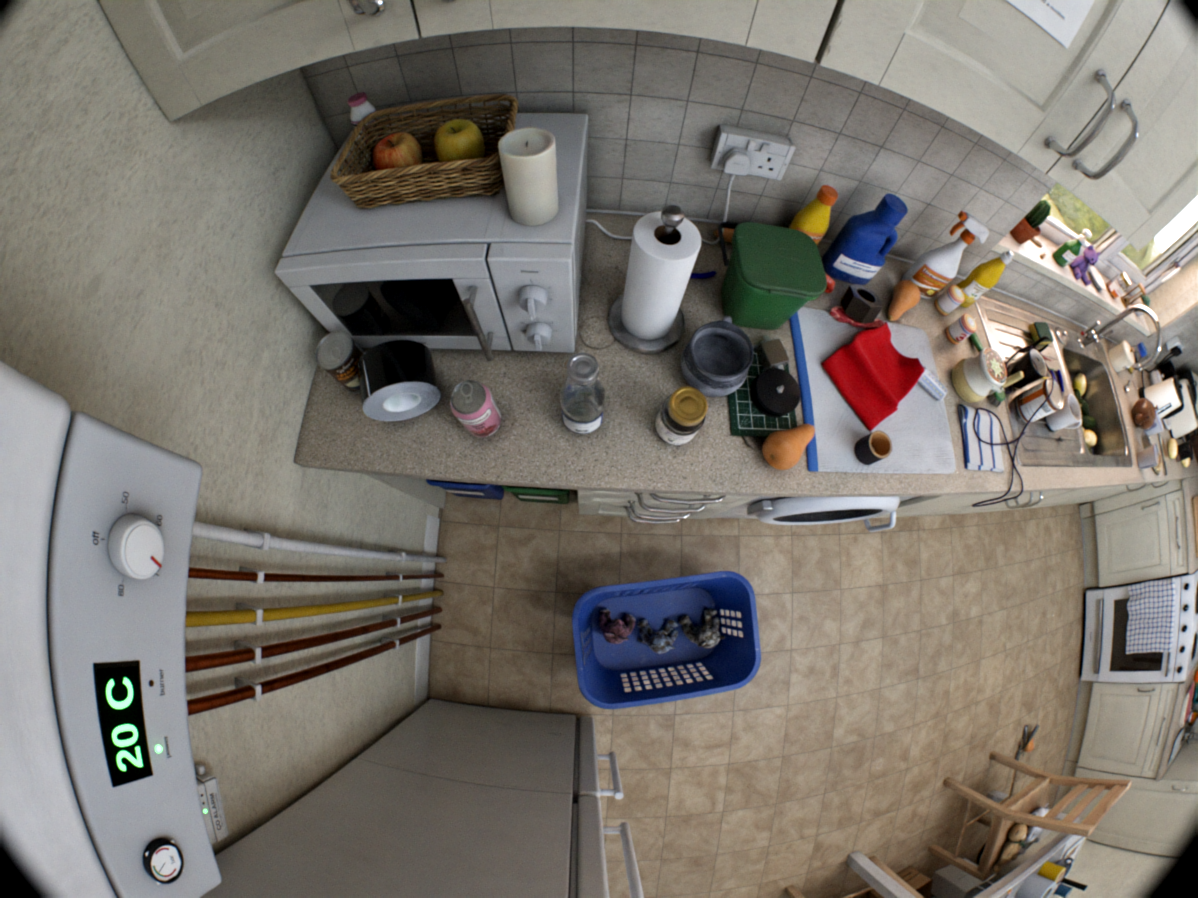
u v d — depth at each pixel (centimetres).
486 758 90.3
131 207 27.0
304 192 62.2
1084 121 18.9
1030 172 51.6
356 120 53.0
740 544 156.1
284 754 54.2
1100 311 80.7
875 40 23.9
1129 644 90.1
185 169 33.8
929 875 96.2
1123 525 120.0
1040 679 129.6
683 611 147.5
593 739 110.2
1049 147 24.8
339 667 73.7
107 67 13.9
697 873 111.0
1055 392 68.0
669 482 70.7
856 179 70.6
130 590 15.5
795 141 65.4
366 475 100.1
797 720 133.7
